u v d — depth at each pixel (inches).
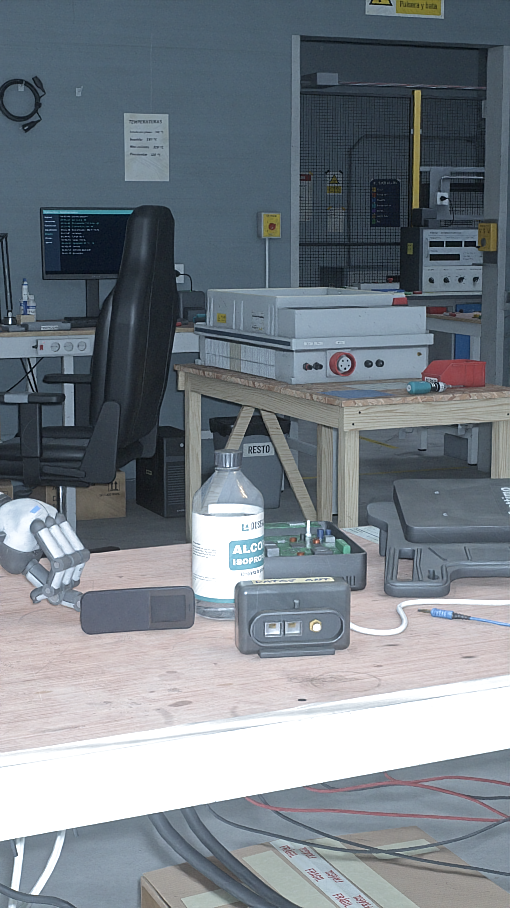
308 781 59.44
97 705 58.92
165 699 59.67
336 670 63.54
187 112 275.60
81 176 270.09
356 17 285.08
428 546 79.66
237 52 277.48
